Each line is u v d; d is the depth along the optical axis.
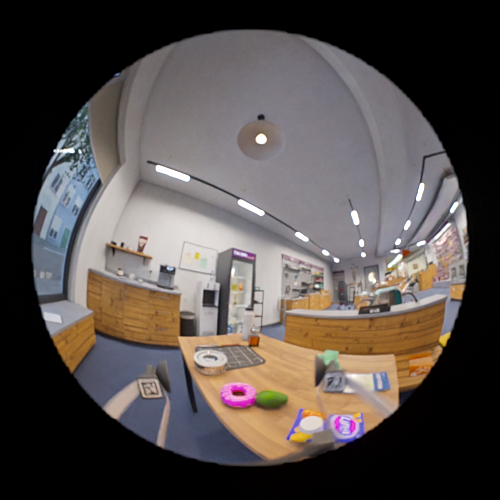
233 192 2.323
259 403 0.142
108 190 0.782
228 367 0.337
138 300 1.058
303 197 2.270
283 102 0.688
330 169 1.485
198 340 0.549
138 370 0.451
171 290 1.438
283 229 3.697
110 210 1.005
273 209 2.789
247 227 3.292
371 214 2.215
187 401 0.363
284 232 3.886
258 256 3.314
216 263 2.532
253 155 0.798
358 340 0.546
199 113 0.816
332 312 0.927
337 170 1.457
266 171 1.781
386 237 2.638
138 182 1.662
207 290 2.052
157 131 0.887
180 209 2.242
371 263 5.223
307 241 4.427
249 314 0.700
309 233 3.783
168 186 2.042
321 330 0.846
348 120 0.621
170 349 1.136
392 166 0.694
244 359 0.413
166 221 2.020
